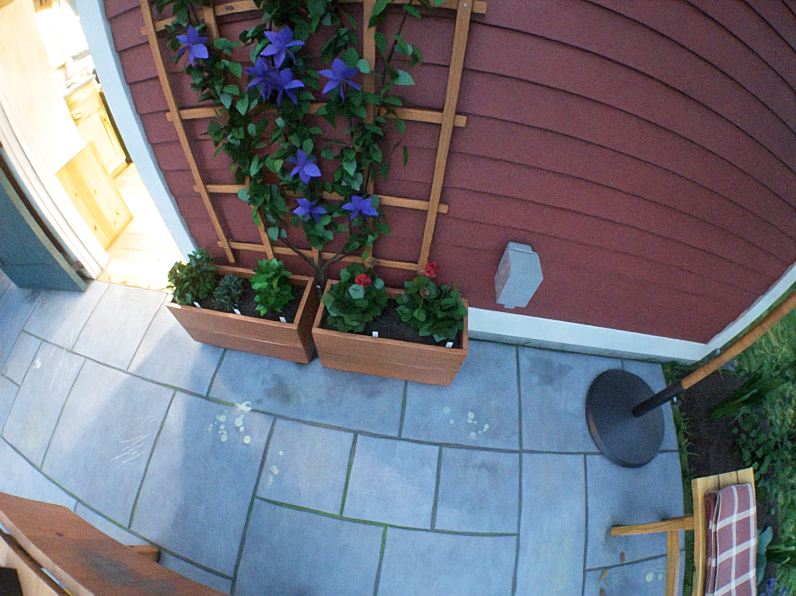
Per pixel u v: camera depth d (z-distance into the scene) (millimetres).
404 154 697
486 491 1004
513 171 736
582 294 1045
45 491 821
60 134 1074
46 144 1006
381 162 780
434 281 1120
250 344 1184
